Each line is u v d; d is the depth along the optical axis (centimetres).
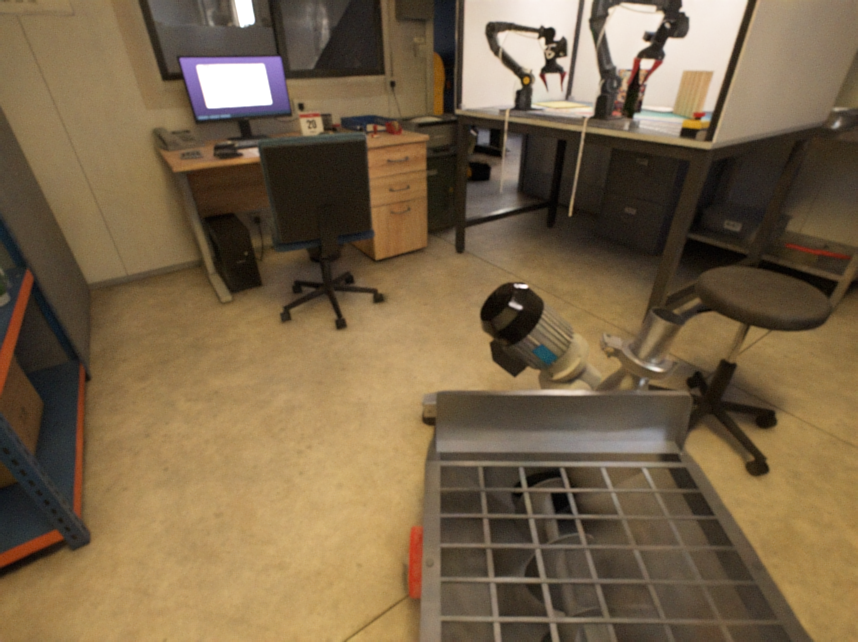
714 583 76.5
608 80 167.7
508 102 264.6
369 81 292.4
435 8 484.6
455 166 312.7
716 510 88.8
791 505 125.2
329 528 120.9
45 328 167.4
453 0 458.1
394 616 101.5
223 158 200.8
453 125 291.6
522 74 201.3
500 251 292.4
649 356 95.6
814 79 162.8
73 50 204.5
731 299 118.5
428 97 319.0
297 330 209.9
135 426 155.7
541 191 397.9
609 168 288.8
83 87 212.0
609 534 106.8
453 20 467.1
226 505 127.5
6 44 191.8
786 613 72.2
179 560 113.6
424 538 84.4
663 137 154.8
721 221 258.2
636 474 111.2
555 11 254.9
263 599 105.1
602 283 249.3
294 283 239.1
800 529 118.8
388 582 108.2
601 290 241.8
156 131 225.1
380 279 257.5
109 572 111.1
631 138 165.8
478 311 223.5
